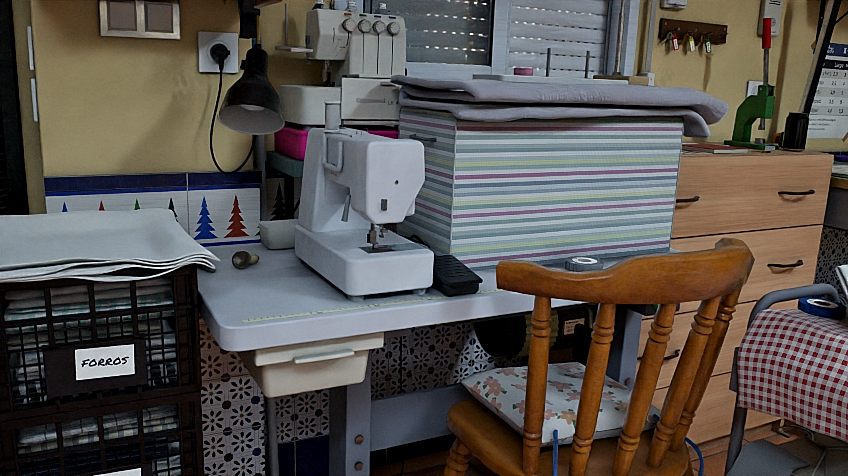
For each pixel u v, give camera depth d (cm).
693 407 131.7
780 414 113.4
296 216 180.6
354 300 117.2
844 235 291.4
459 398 161.0
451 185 132.5
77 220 130.2
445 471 153.0
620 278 107.9
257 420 172.7
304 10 171.0
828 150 275.7
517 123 135.2
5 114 146.8
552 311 167.7
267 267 135.9
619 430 138.8
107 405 105.3
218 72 151.0
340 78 159.3
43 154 139.8
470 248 136.8
